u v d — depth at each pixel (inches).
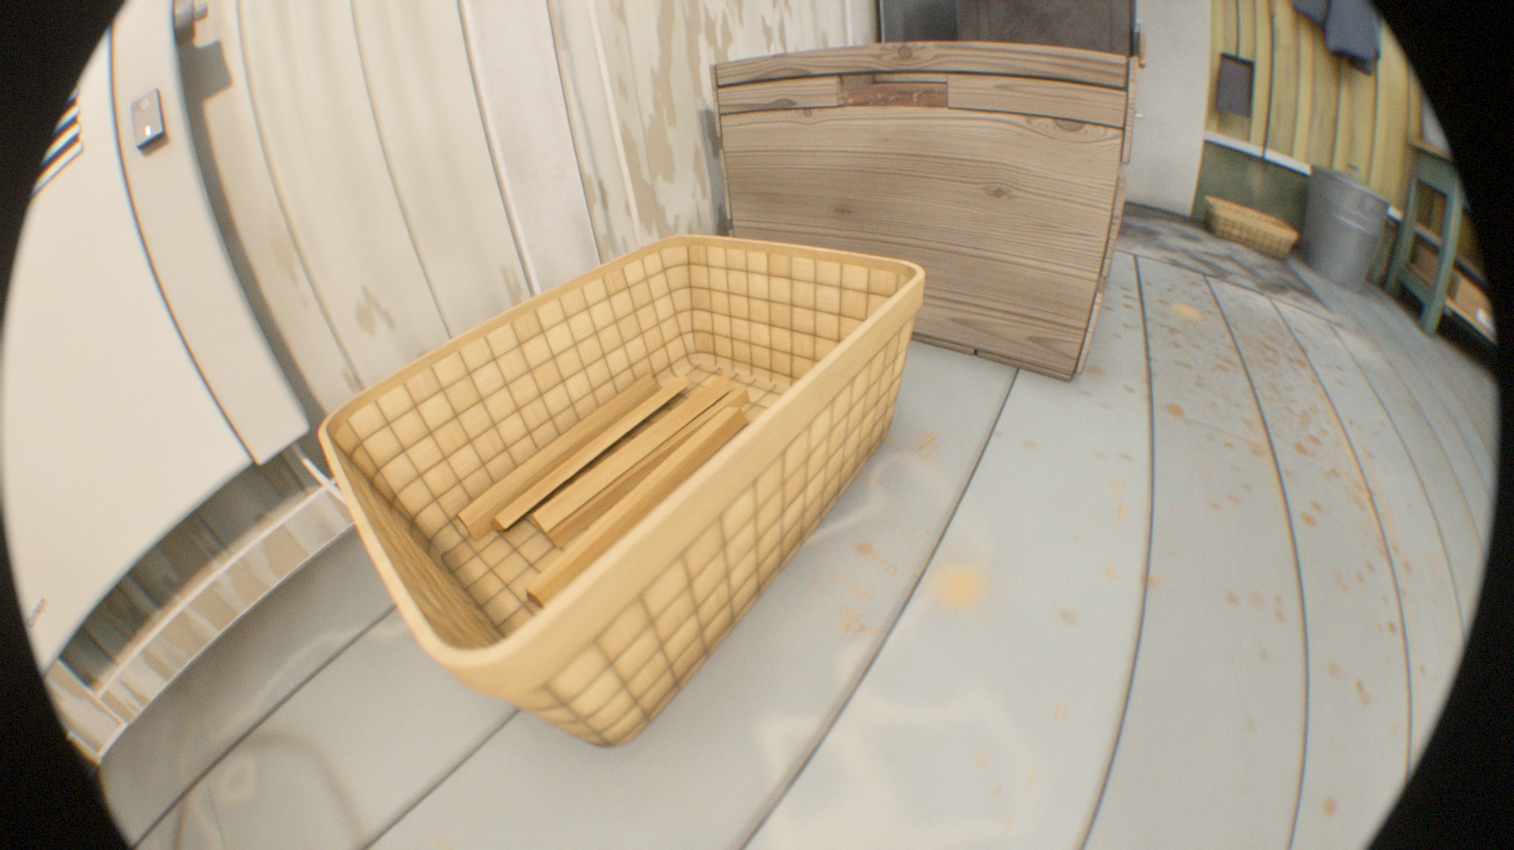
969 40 30.42
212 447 8.21
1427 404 10.84
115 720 5.27
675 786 7.94
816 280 15.35
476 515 13.32
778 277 16.22
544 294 14.49
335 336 12.77
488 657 4.81
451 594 10.05
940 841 6.47
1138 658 8.32
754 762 8.24
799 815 7.30
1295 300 21.97
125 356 5.56
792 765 8.11
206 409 7.91
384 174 12.25
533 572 12.44
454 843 6.69
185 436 7.47
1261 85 26.73
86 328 4.31
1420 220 16.42
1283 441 12.32
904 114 15.34
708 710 9.22
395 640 10.77
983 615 10.14
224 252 7.67
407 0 10.04
